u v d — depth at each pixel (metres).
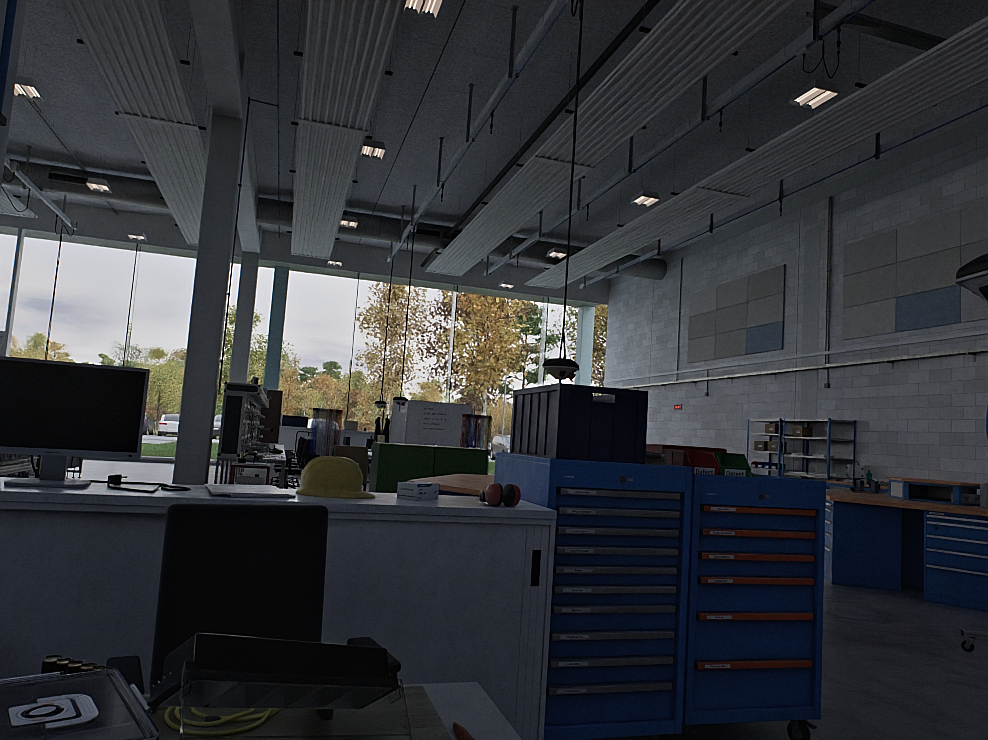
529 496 2.904
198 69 11.087
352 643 1.870
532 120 12.087
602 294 23.131
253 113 12.535
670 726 2.797
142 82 9.622
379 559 2.344
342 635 2.292
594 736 2.700
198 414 10.437
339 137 10.995
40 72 11.531
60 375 2.288
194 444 10.392
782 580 3.060
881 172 12.707
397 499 2.562
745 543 3.050
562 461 2.736
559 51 9.899
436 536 2.406
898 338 12.030
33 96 10.709
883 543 7.086
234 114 10.776
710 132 12.095
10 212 17.056
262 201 16.666
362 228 17.333
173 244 19.381
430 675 2.367
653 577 2.841
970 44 7.559
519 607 2.474
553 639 2.677
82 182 15.540
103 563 2.126
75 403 2.300
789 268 14.842
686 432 18.032
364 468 9.955
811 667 3.091
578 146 10.810
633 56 8.199
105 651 2.111
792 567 3.102
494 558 2.460
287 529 1.964
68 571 2.097
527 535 2.501
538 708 2.469
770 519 3.091
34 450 2.246
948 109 10.789
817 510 3.146
